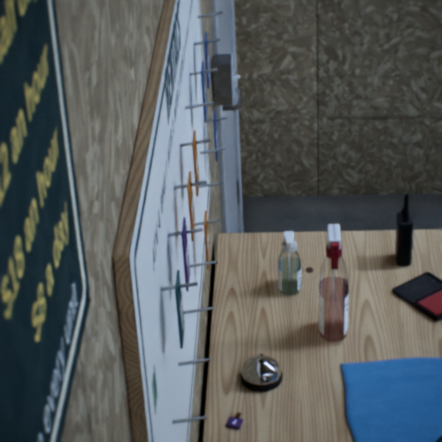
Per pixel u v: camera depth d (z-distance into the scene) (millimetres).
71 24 1026
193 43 2160
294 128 4694
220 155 3220
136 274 1291
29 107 835
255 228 4666
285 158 4765
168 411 1599
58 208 936
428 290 2691
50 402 887
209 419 2370
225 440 2316
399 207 4744
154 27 1688
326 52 4520
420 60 4519
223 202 3296
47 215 892
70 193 989
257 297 2707
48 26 906
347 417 2347
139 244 1322
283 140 4724
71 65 1024
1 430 733
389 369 2463
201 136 2323
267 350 2545
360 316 2629
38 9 869
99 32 1182
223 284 2756
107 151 1224
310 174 4798
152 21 1663
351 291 2709
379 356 2509
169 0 1818
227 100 3005
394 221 4660
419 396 2389
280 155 4759
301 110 4652
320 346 2548
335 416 2359
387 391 2408
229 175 3872
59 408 922
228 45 3970
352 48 4507
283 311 2658
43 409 861
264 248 2873
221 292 2730
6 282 757
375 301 2672
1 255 745
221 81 2978
